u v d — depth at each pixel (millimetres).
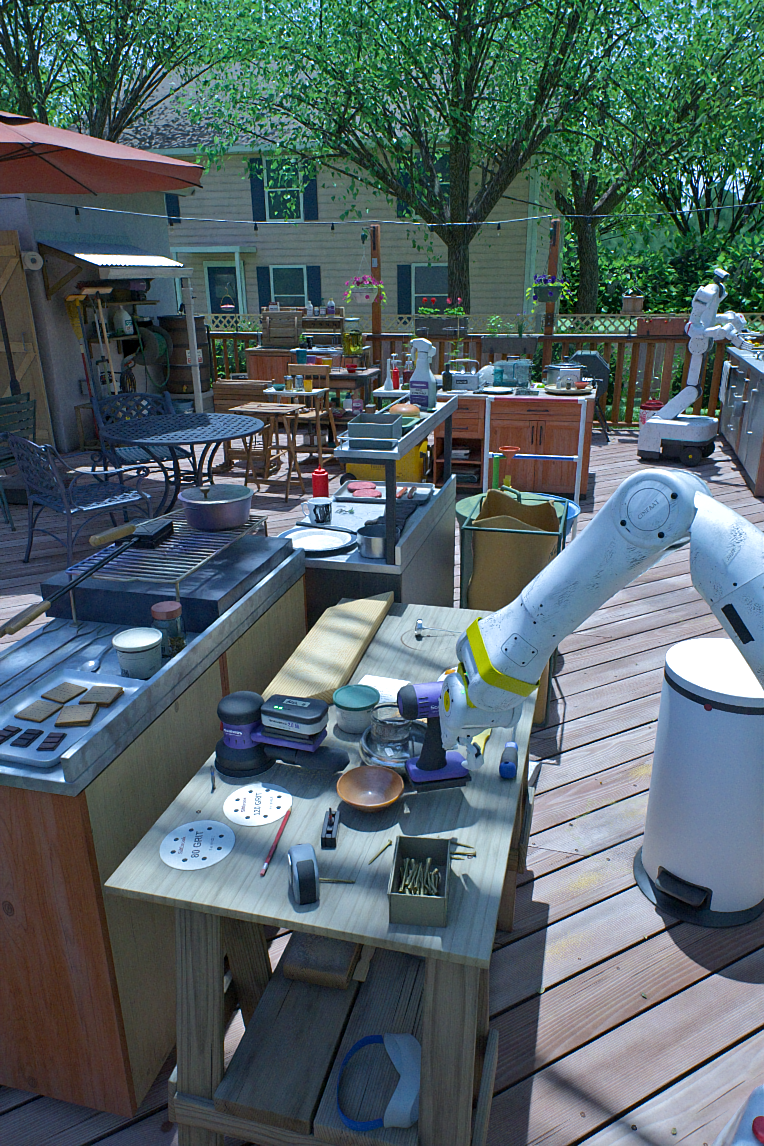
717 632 3947
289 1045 1553
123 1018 1577
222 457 7833
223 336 9668
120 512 6058
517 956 2102
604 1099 1749
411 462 6378
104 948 1489
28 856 1453
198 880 1271
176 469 5672
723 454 7678
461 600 3032
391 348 9228
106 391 8638
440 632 2128
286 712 1470
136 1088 1653
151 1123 1713
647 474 861
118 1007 1555
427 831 1374
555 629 964
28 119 5512
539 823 2601
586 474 6069
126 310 8879
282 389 6557
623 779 2820
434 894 1210
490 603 3076
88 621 1976
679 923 2220
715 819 2120
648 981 2029
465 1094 1355
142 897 1254
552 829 2572
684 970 2060
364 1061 1521
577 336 8622
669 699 2142
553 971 2058
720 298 6928
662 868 2274
